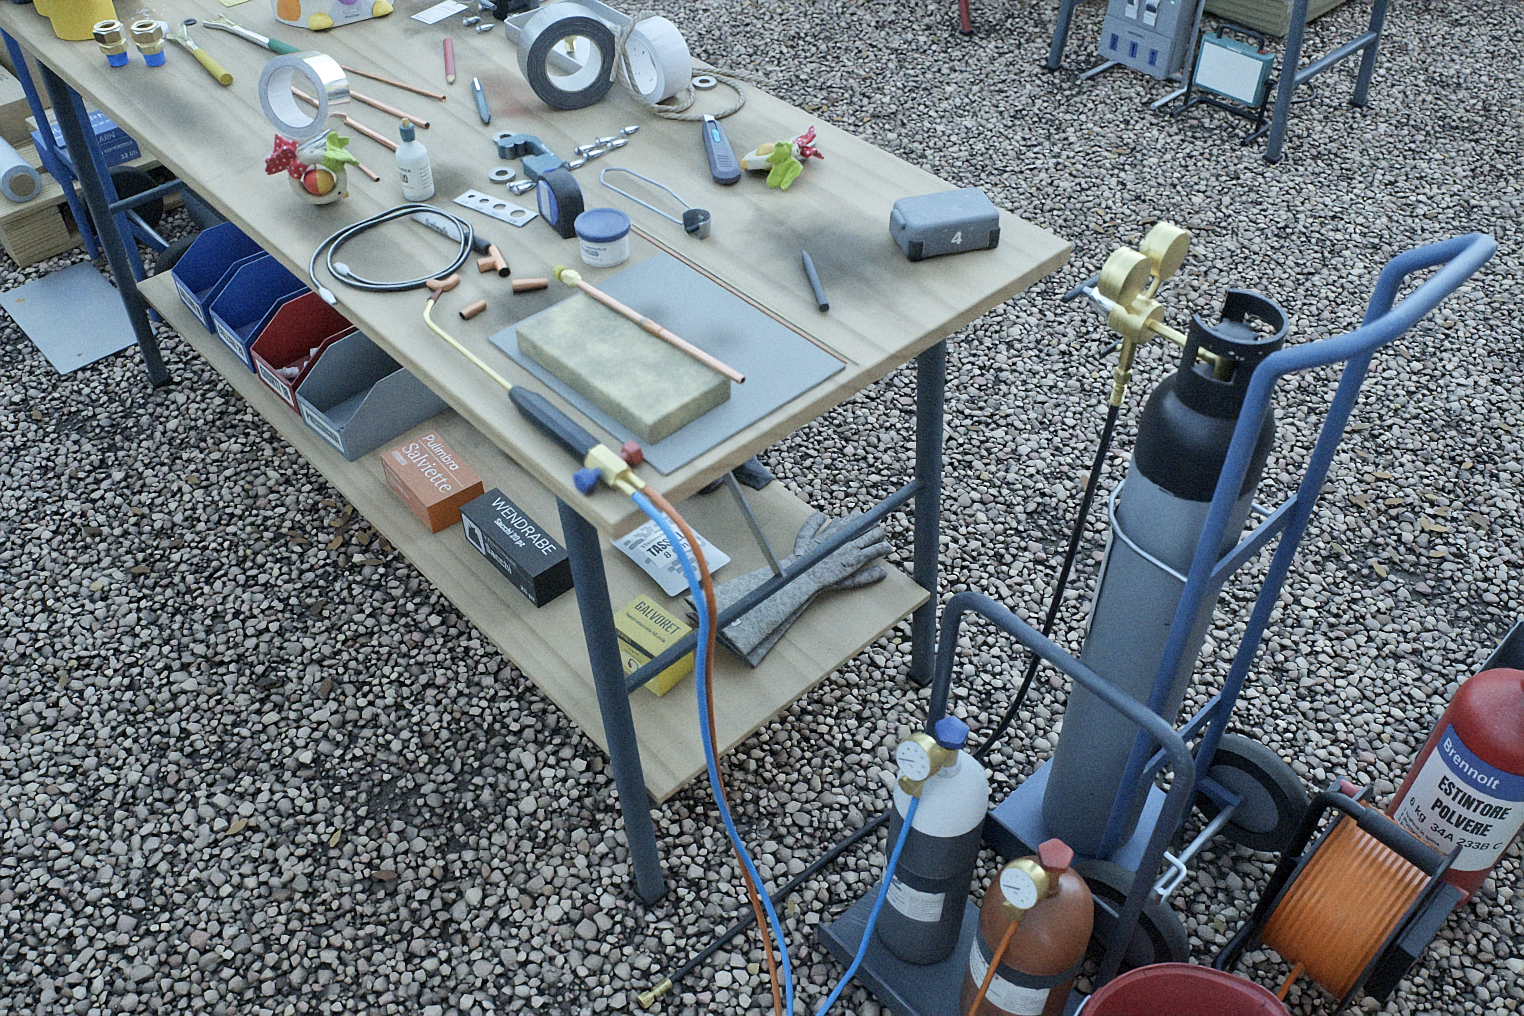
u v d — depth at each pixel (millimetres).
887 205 1623
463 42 1964
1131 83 3736
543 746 2076
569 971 1798
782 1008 1762
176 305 2542
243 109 1812
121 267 2506
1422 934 1564
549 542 1974
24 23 2030
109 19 1991
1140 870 1483
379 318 1452
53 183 3060
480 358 1399
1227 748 1843
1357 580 2340
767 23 4025
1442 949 1814
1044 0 4157
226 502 2475
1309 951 1605
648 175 1676
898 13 4073
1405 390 2723
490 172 1669
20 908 1872
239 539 2406
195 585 2316
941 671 1593
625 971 1797
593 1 2011
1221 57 3428
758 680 1872
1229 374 1358
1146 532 1467
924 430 1824
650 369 1328
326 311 2399
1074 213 3216
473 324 1443
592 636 1522
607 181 1665
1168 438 1380
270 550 2381
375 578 2330
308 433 2264
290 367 2392
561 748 2073
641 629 1823
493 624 1949
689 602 1950
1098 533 2424
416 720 2102
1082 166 3378
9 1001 1762
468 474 2098
